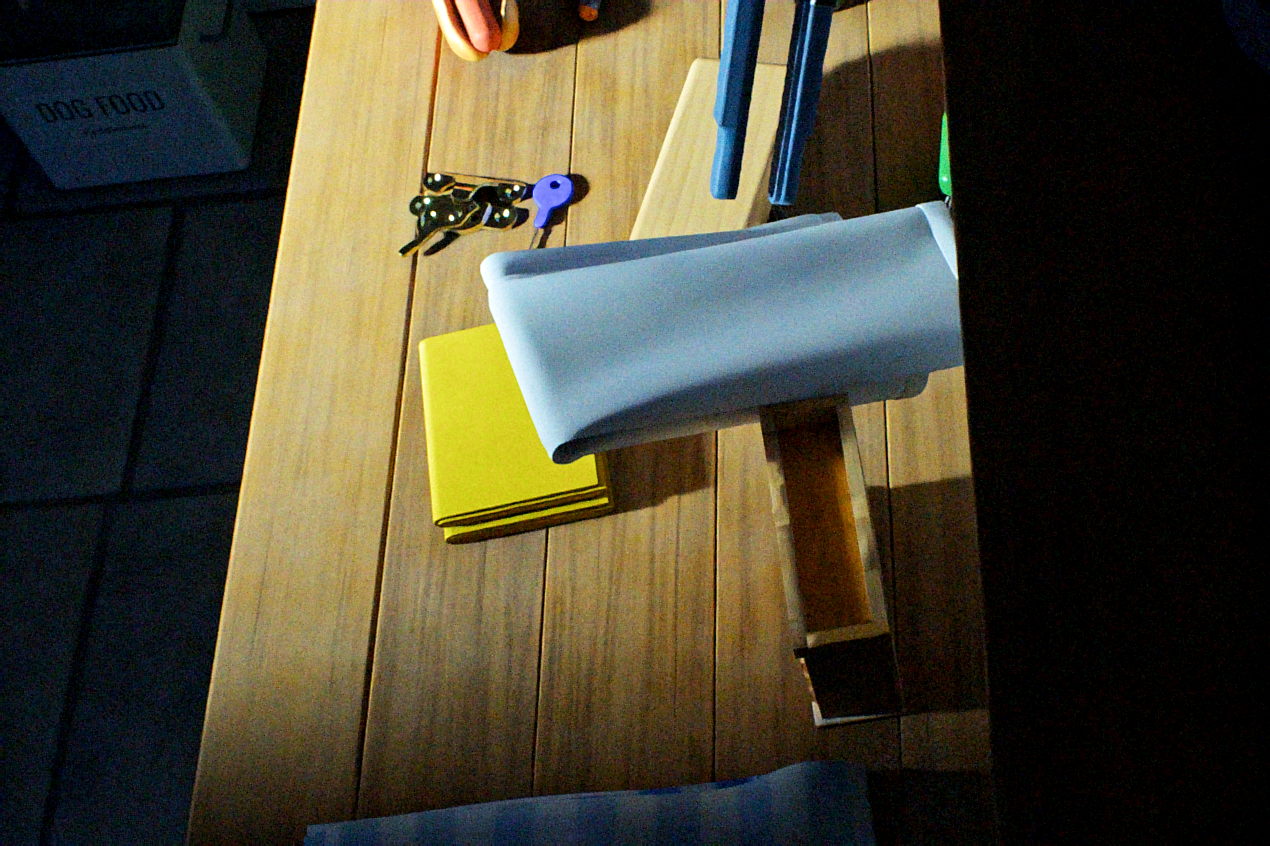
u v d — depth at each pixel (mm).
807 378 892
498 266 944
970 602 932
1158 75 498
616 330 911
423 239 1111
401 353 1082
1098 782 404
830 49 1134
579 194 1115
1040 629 425
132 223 2411
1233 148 481
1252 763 400
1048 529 437
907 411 995
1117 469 441
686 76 1146
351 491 1039
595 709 942
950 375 1001
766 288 927
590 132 1138
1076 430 449
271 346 1103
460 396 1029
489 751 943
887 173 1078
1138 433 445
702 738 923
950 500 963
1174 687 411
